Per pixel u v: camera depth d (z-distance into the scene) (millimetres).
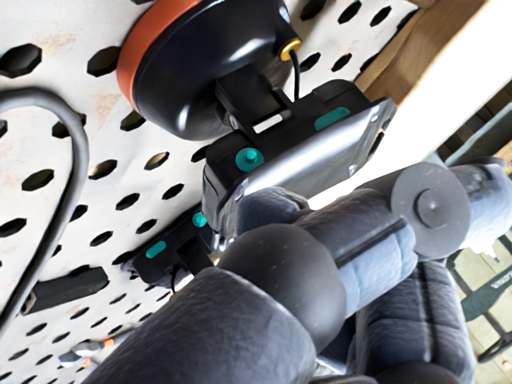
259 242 100
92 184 351
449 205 112
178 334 89
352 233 104
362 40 417
